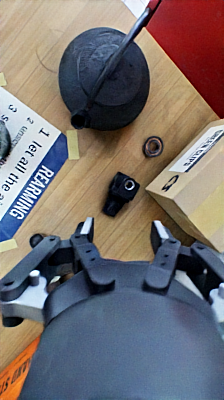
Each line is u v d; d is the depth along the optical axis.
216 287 0.118
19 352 0.368
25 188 0.313
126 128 0.325
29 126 0.297
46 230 0.333
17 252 0.331
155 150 0.341
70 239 0.150
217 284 0.117
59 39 0.282
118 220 0.354
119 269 0.119
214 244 0.287
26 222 0.324
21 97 0.288
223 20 0.308
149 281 0.097
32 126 0.297
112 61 0.184
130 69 0.243
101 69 0.236
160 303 0.063
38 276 0.112
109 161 0.330
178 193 0.260
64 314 0.068
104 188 0.337
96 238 0.352
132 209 0.355
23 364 0.336
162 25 0.388
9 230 0.321
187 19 0.345
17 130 0.295
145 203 0.357
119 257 0.368
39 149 0.306
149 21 0.401
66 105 0.273
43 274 0.127
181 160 0.322
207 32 0.340
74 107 0.264
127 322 0.055
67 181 0.323
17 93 0.286
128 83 0.245
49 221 0.331
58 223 0.334
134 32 0.181
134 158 0.337
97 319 0.058
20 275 0.109
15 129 0.294
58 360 0.052
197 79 0.439
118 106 0.254
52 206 0.327
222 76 0.390
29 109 0.292
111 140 0.324
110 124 0.275
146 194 0.354
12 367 0.354
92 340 0.053
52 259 0.147
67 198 0.329
